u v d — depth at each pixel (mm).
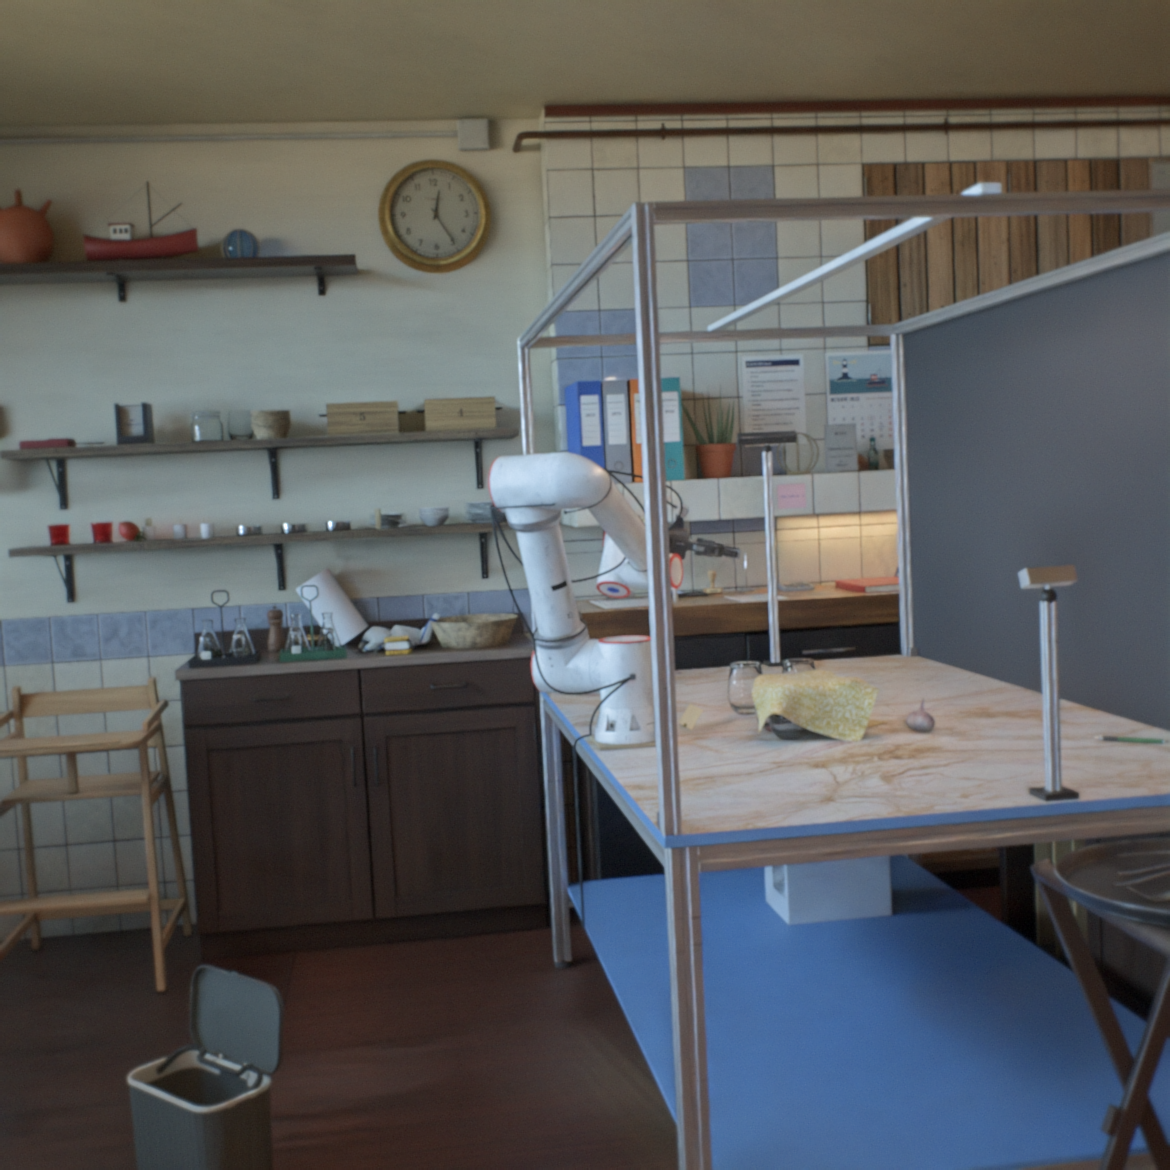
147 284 4514
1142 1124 2269
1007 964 3244
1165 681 2827
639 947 3490
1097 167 4743
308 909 4263
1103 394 3001
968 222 4695
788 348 4652
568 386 4456
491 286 4659
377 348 4622
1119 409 2940
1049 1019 2913
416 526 4565
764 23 3786
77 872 4599
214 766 4207
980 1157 2347
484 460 4691
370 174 4584
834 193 4640
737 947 3453
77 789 4091
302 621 4645
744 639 4376
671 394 4314
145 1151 2816
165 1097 2742
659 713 2182
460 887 4329
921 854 4187
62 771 4573
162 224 4508
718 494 4345
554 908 4040
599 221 4543
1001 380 3486
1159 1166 2278
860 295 4673
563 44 3878
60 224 4467
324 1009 3824
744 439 4043
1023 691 3415
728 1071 2735
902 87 4489
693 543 3193
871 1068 2717
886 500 4418
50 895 4593
